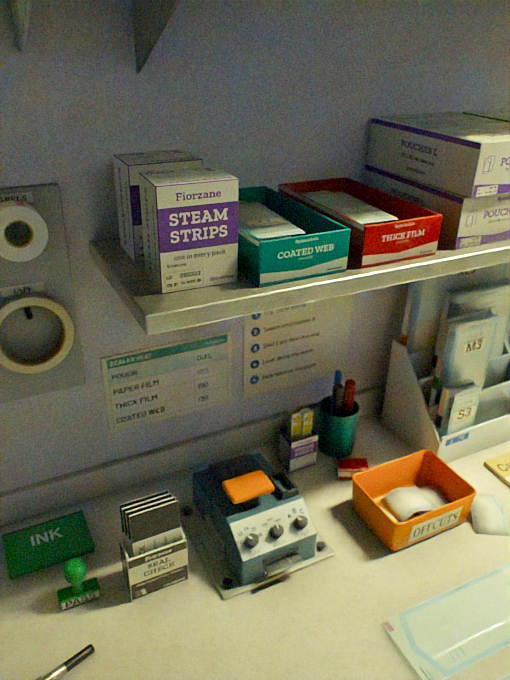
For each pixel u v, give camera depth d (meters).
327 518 0.886
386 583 0.787
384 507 0.890
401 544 0.825
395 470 0.921
